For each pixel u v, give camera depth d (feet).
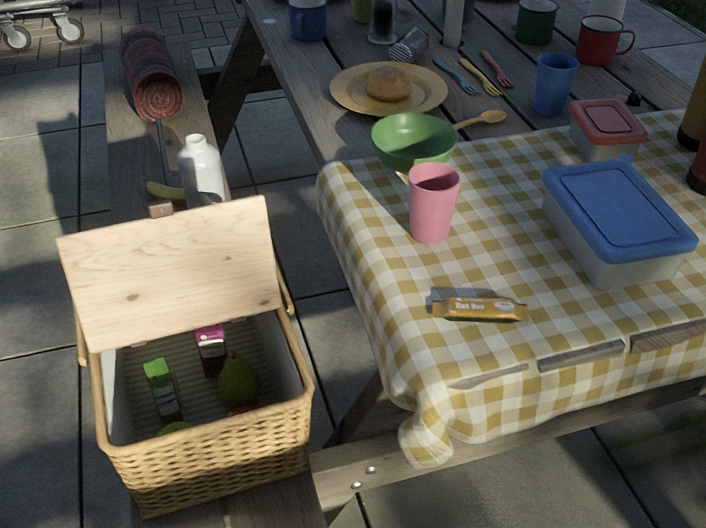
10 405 5.585
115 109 6.282
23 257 6.973
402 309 2.961
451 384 2.677
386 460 3.750
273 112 9.178
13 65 10.314
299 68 4.716
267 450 3.233
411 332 2.863
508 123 4.163
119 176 5.468
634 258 2.893
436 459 2.784
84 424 5.450
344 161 3.816
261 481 3.395
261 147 8.524
